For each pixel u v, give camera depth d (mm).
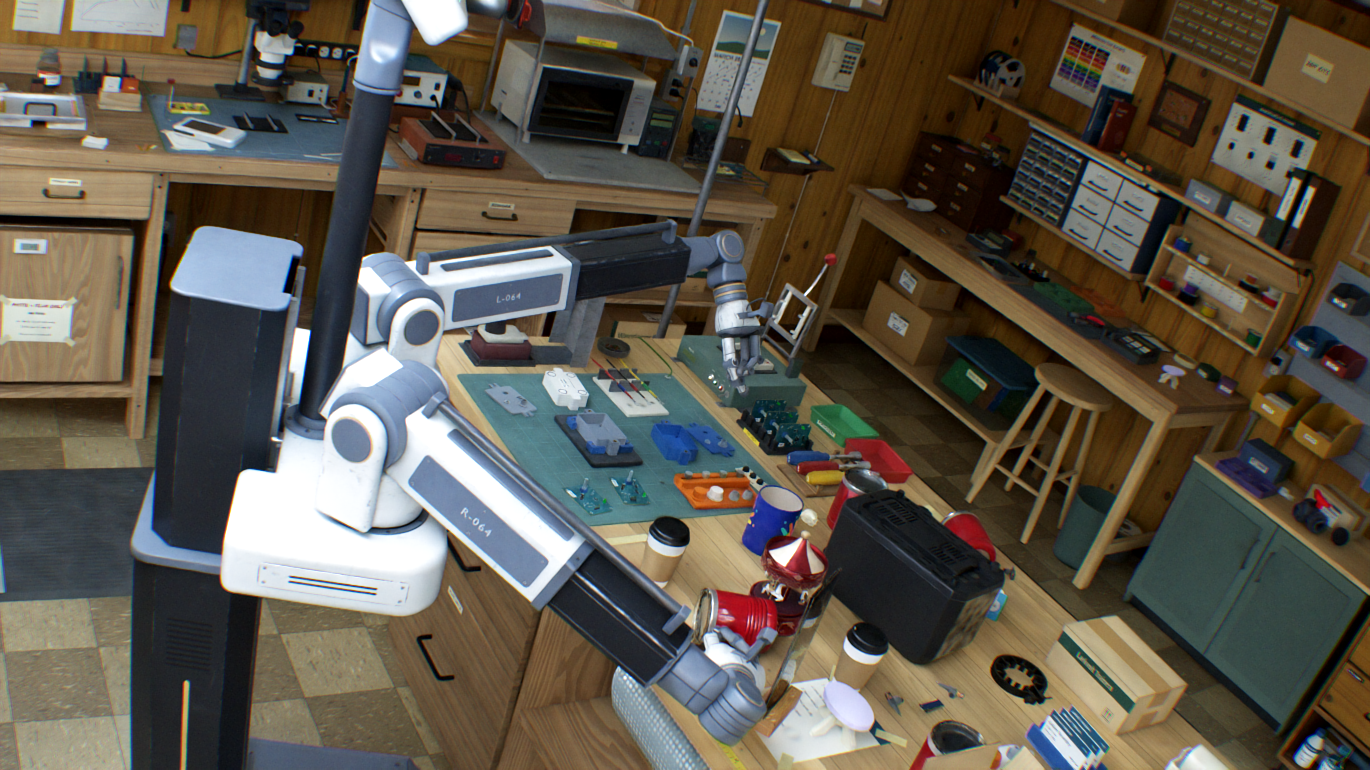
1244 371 4078
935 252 4737
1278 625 3534
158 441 1500
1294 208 3717
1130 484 3931
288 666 2693
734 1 4371
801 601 1855
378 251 4178
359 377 1394
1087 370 4105
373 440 1357
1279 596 3537
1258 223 3858
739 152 4740
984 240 4762
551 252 1875
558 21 3649
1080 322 4199
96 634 2563
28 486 2941
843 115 4921
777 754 1580
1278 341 3954
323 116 3527
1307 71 3585
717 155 2577
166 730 1670
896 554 1844
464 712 2335
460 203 3442
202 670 1626
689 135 4587
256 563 1362
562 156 3813
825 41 4661
